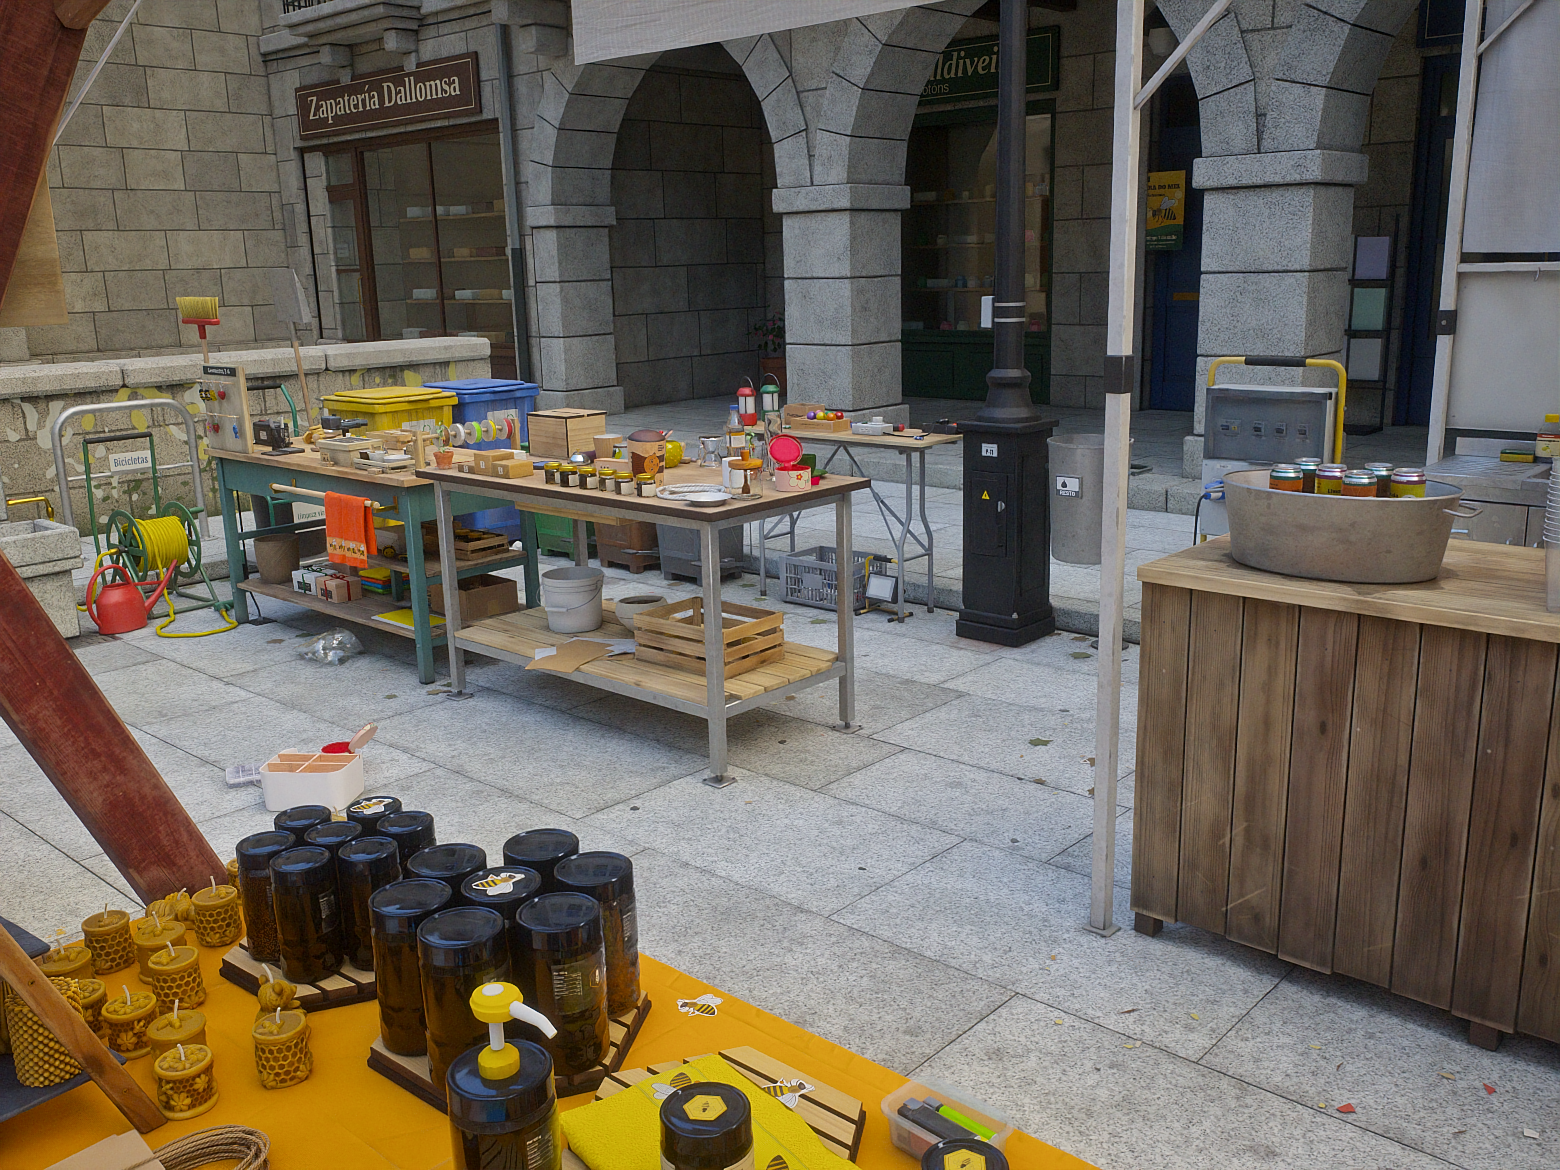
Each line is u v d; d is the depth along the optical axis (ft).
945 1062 8.785
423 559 16.741
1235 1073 8.586
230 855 12.198
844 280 30.959
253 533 20.200
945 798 13.054
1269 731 9.276
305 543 22.405
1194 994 9.508
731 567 22.043
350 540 16.929
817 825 12.513
